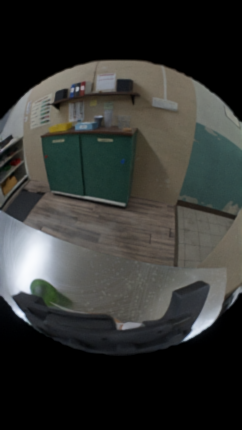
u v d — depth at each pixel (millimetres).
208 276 269
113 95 1051
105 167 1373
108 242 1355
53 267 286
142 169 1597
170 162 1443
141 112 1143
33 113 1229
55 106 1111
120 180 1433
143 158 1503
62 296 234
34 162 1877
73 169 1449
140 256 1253
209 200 1586
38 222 1465
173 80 695
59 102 1070
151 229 1492
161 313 213
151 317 208
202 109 861
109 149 1234
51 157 1398
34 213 1566
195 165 1363
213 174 1342
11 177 1837
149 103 1046
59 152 1336
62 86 934
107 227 1490
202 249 1285
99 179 1486
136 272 296
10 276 224
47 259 299
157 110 1082
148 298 247
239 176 1169
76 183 1569
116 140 1159
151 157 1469
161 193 1742
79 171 1450
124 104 1115
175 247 1321
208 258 601
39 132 1487
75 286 259
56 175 1558
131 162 1302
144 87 907
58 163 1436
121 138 1136
